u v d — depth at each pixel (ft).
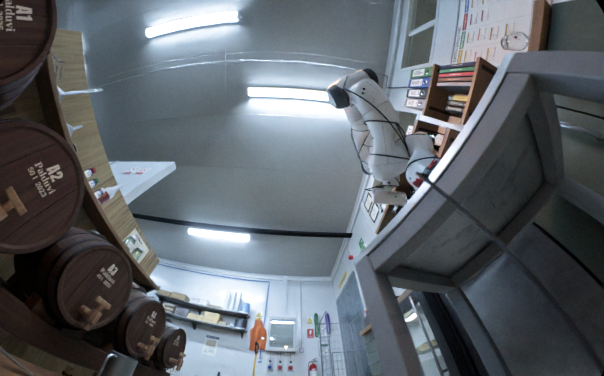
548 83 0.223
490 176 0.620
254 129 7.457
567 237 0.452
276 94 6.425
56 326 0.624
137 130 7.068
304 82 6.414
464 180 0.508
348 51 5.687
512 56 0.322
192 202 9.601
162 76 5.836
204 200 9.519
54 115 1.178
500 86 0.397
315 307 11.447
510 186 0.651
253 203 9.625
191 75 5.991
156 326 2.021
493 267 1.074
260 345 8.484
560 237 0.507
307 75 6.260
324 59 5.900
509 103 0.357
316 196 9.391
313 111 7.067
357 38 5.375
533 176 0.608
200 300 10.086
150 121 6.899
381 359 0.484
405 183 4.661
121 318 1.467
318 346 8.910
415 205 0.707
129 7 3.727
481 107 0.472
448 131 2.719
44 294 0.595
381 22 4.921
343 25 5.118
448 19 2.562
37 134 0.558
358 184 9.001
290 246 11.553
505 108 0.373
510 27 1.211
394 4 4.421
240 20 4.950
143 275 3.301
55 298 0.643
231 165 8.362
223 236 10.708
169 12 4.331
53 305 0.620
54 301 0.630
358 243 9.146
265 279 13.288
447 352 1.136
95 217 2.267
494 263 1.073
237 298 10.853
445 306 1.593
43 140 0.623
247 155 8.117
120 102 6.145
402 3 4.132
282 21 5.064
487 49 1.849
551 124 0.337
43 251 0.759
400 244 0.704
